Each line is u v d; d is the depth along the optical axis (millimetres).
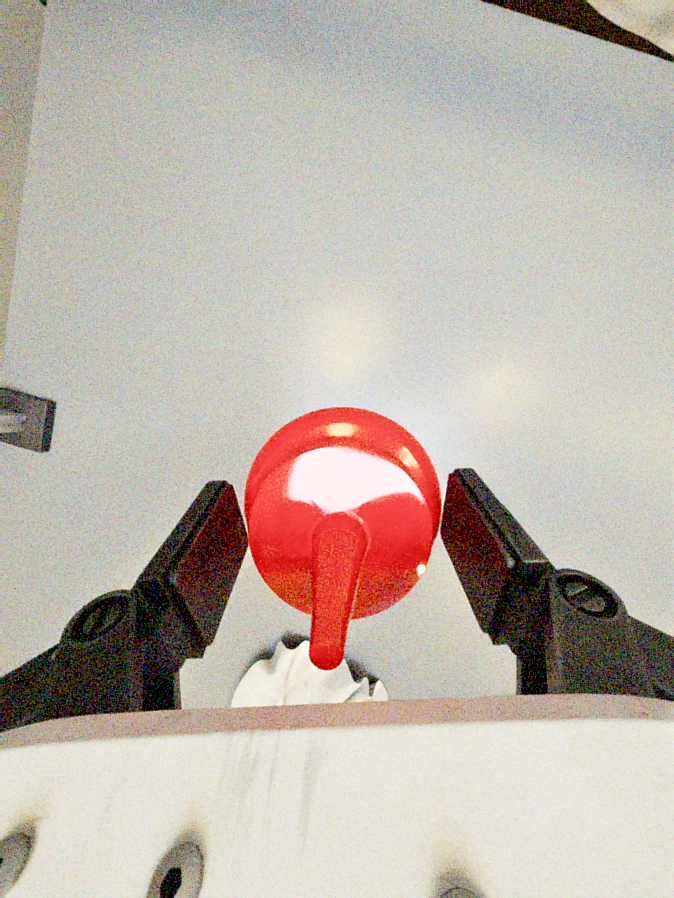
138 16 262
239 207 282
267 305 293
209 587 75
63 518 333
